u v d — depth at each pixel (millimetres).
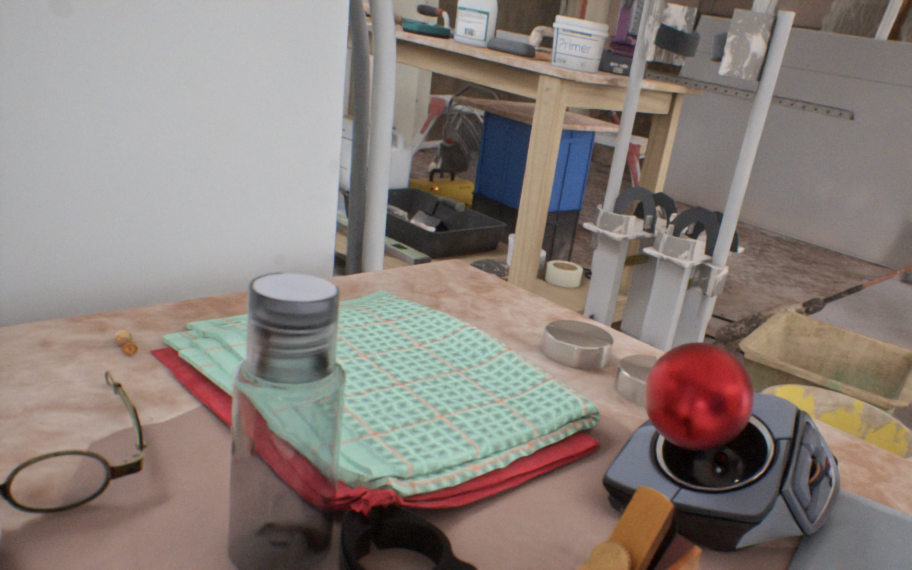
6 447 299
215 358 366
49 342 379
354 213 689
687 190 4955
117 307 536
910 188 4171
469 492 314
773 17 1456
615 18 5942
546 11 5516
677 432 291
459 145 3415
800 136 4551
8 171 462
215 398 349
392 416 338
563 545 298
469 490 315
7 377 344
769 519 311
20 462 292
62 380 349
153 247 539
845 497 371
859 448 427
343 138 2802
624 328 1974
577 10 5712
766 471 313
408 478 300
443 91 5069
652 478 319
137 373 365
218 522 277
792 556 320
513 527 303
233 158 558
